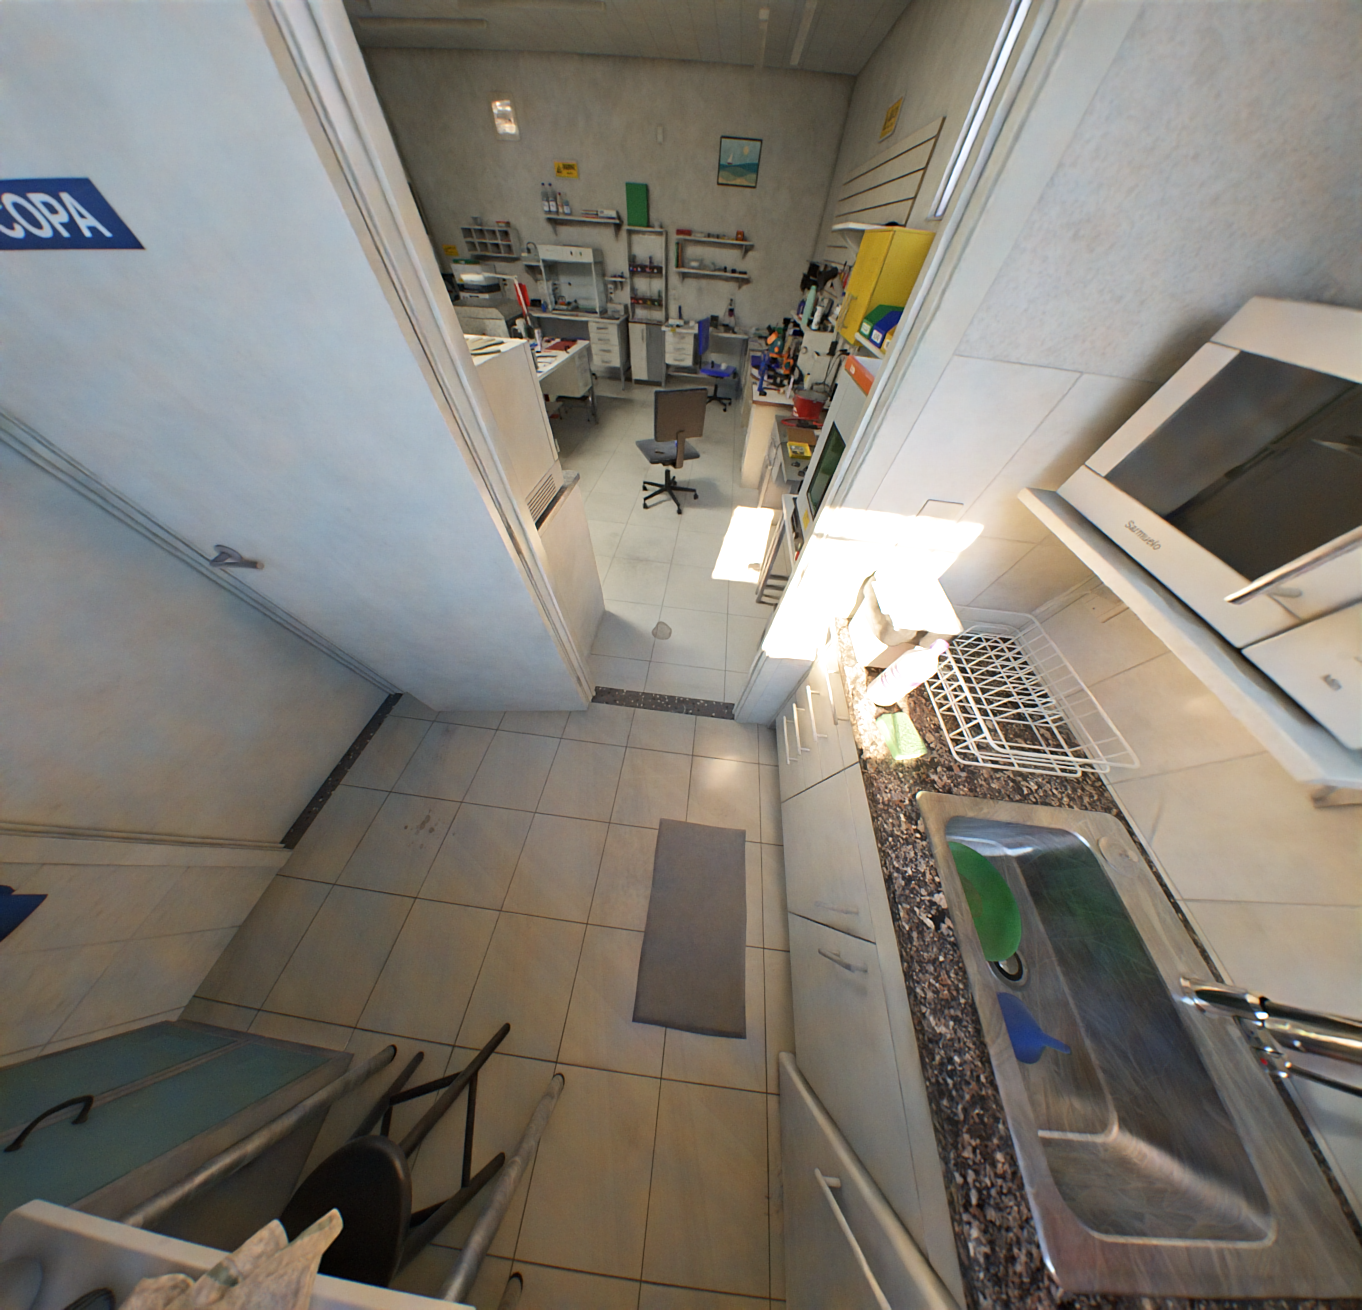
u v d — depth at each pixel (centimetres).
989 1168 37.6
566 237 401.7
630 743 155.8
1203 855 53.2
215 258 39.6
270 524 71.7
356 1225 54.8
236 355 47.7
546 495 115.1
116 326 44.0
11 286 39.8
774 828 137.1
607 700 168.8
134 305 42.5
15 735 68.3
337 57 33.3
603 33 265.2
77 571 73.9
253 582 85.8
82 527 73.7
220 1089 71.8
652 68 302.9
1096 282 38.5
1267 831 47.2
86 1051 74.3
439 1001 101.1
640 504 287.0
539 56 302.8
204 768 99.9
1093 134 30.6
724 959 110.7
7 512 64.4
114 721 81.8
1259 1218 36.0
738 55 282.1
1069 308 40.6
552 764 147.7
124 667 82.5
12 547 65.5
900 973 55.5
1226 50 25.9
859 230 197.3
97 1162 52.1
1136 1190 40.6
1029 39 28.8
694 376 507.6
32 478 66.7
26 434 62.5
